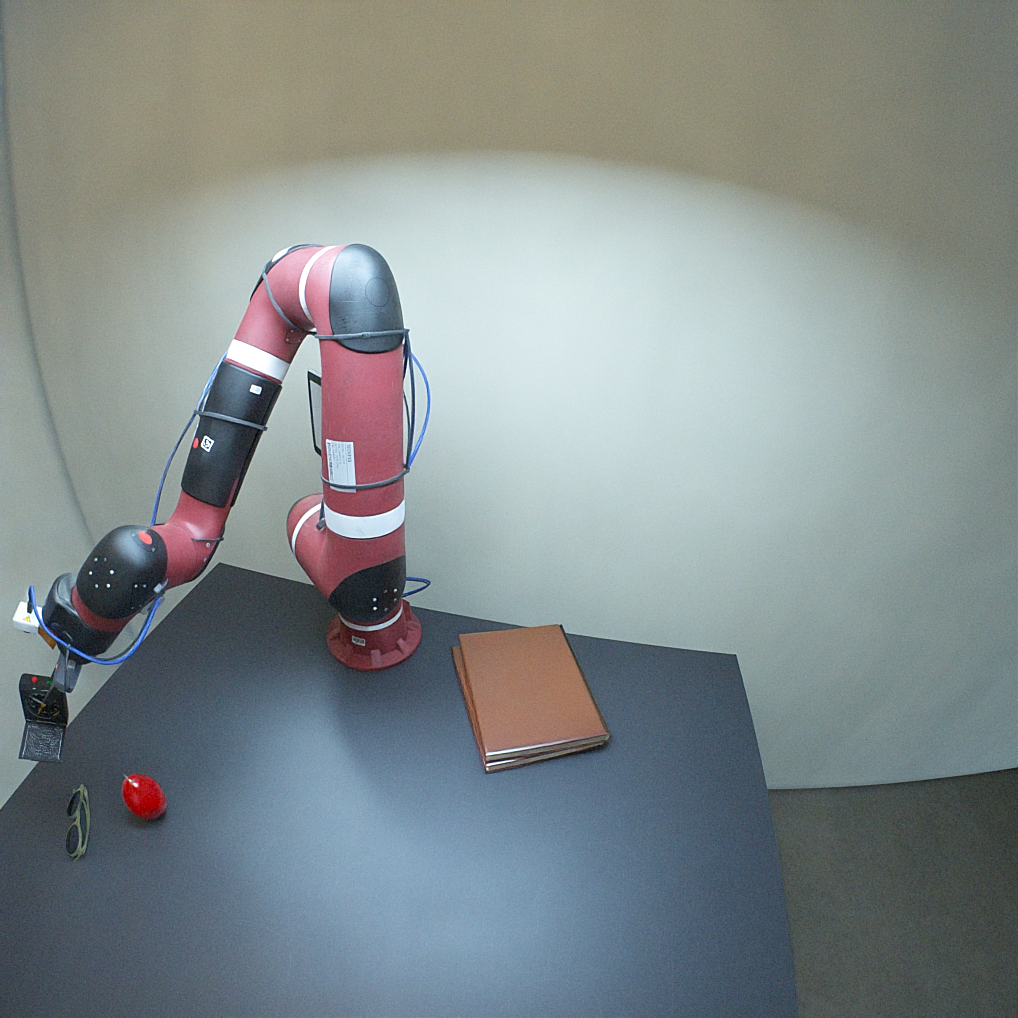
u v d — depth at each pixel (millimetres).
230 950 419
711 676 955
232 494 584
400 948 474
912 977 796
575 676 873
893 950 896
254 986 384
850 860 1235
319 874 551
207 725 739
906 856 1191
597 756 782
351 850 594
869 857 1227
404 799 684
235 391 530
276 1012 362
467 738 801
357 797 675
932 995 723
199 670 845
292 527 715
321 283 447
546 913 536
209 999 351
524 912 536
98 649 443
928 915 963
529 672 876
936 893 1025
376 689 877
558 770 755
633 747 800
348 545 579
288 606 1048
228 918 458
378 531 578
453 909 534
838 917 1054
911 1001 730
